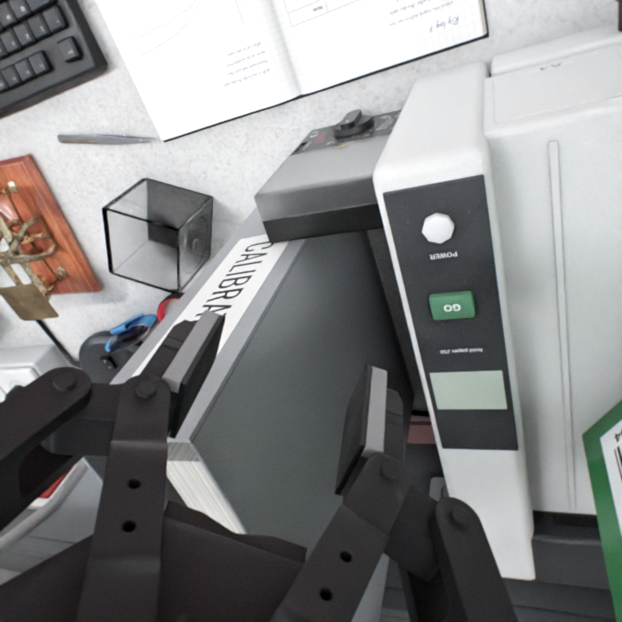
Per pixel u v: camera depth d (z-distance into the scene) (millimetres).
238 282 328
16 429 109
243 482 248
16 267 674
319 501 325
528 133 235
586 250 258
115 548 89
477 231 242
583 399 311
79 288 639
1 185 578
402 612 449
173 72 447
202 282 349
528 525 358
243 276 334
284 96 428
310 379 333
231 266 355
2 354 770
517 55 342
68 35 445
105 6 431
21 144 554
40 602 85
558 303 278
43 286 586
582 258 261
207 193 519
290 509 289
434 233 245
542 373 309
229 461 239
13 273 583
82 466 629
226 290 324
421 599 123
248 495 251
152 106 472
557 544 359
